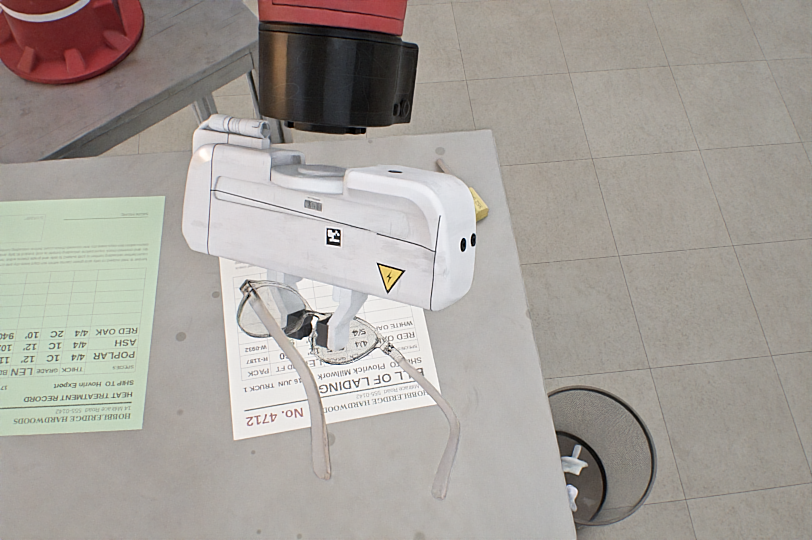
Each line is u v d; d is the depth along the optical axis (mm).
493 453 748
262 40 413
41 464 728
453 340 802
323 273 446
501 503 727
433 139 923
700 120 2094
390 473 736
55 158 977
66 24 976
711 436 1682
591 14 2264
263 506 718
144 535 702
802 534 1590
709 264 1884
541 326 1790
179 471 730
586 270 1864
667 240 1912
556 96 2115
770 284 1865
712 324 1809
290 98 406
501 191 892
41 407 753
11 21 979
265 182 453
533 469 743
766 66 2196
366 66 404
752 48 2227
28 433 740
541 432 760
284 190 451
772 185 2002
